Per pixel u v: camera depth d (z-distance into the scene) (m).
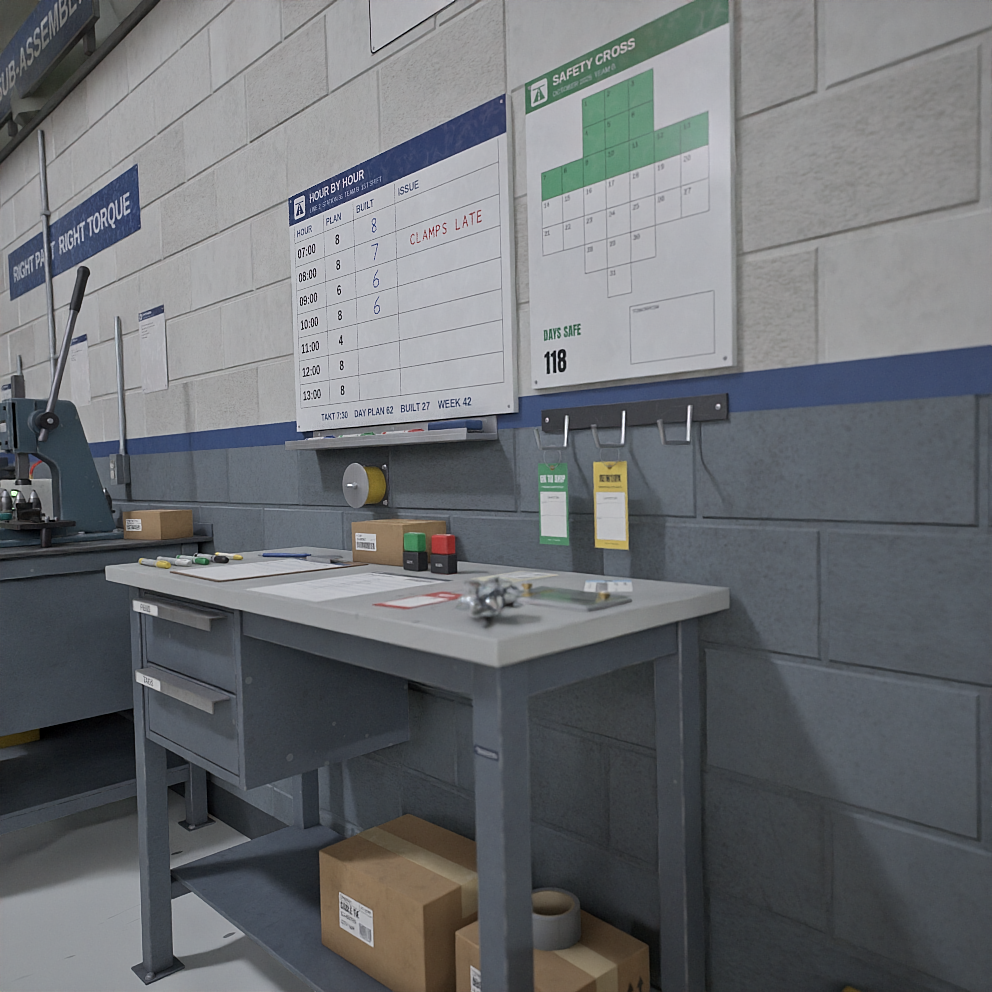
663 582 1.365
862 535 1.155
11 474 3.925
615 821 1.494
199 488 2.655
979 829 1.070
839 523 1.181
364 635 1.135
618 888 1.496
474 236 1.665
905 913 1.139
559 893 1.387
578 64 1.456
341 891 1.536
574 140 1.470
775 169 1.221
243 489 2.444
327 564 1.720
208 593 1.476
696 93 1.293
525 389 1.604
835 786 1.200
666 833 1.297
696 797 1.296
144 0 2.736
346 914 1.527
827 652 1.202
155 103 2.747
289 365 2.226
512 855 1.018
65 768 2.588
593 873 1.537
